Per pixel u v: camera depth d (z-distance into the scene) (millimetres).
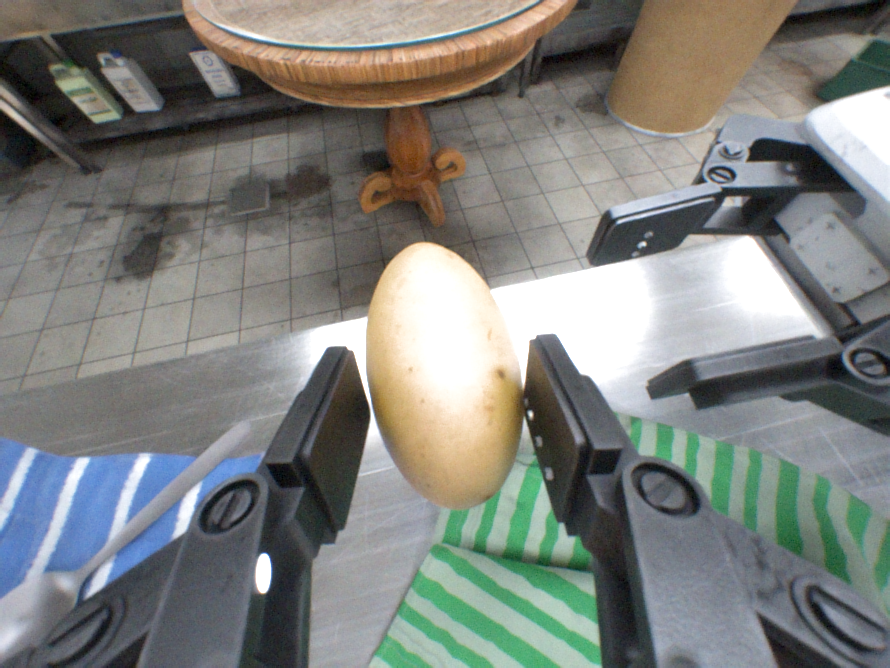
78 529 210
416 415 79
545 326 264
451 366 82
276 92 1635
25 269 1392
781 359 88
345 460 78
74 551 205
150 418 243
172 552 53
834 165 102
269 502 54
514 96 1825
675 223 122
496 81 1750
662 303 269
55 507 216
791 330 254
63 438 239
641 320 263
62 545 207
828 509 197
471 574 179
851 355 89
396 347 89
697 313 264
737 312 263
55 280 1358
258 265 1349
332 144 1696
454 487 76
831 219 109
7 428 244
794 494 202
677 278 280
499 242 1351
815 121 107
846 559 175
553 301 274
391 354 90
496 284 1257
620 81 1607
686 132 1595
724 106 1705
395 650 175
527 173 1534
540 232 1367
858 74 1559
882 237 100
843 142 100
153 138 1786
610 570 59
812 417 224
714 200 113
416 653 174
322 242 1392
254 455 226
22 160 1704
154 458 228
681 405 231
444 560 185
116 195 1585
